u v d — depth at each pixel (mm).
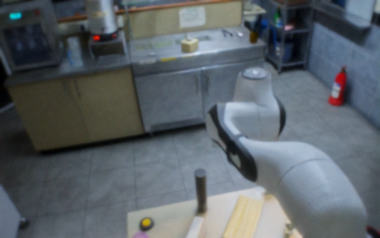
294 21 3909
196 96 2724
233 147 544
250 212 1261
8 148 2992
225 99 2806
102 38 2500
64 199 2370
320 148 2672
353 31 2937
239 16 2978
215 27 2996
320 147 2683
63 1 4472
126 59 2524
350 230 350
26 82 2356
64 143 2783
